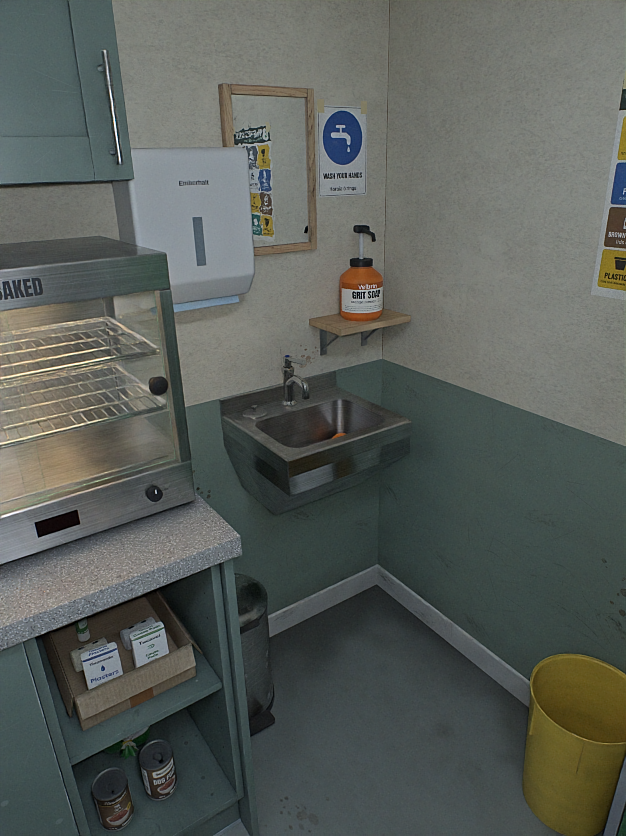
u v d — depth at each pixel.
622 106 1.150
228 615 1.156
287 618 2.081
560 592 1.574
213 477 1.728
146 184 1.240
